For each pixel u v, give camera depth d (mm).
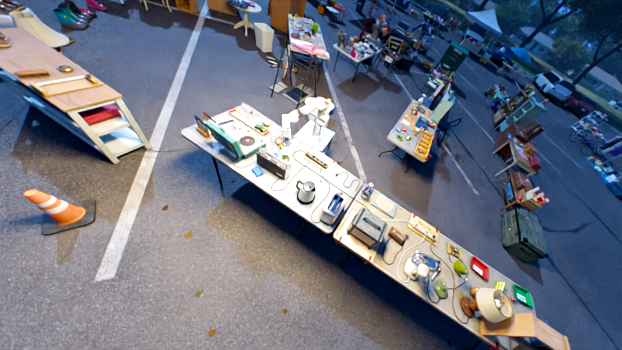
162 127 2573
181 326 1609
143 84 2859
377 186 3372
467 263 2231
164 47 3478
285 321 1868
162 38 3599
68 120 1792
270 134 2294
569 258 4196
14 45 1743
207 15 4659
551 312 3131
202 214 2146
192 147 2561
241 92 3518
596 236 5259
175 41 3682
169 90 2966
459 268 1831
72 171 1951
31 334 1339
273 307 1897
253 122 2297
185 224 2034
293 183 2016
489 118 7955
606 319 3500
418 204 3480
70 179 1908
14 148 1892
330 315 2028
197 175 2373
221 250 2015
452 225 3480
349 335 1986
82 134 2080
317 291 2113
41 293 1453
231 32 4602
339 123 4042
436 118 4134
